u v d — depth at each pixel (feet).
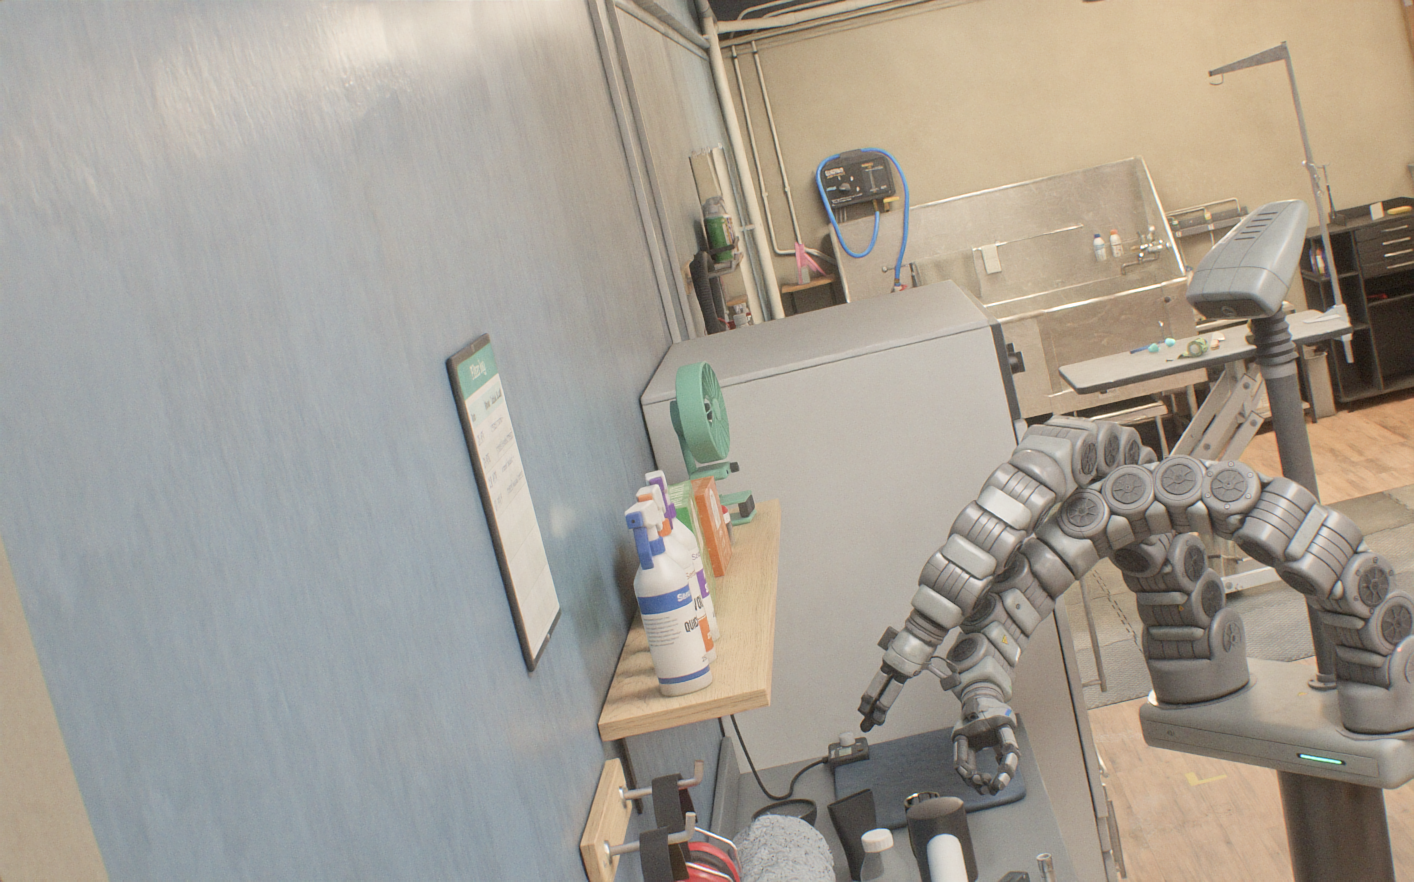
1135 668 20.751
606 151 12.480
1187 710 10.584
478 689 5.563
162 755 3.167
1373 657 9.394
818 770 10.980
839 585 11.176
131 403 3.398
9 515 2.796
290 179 4.793
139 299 3.551
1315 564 9.223
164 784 3.144
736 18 31.428
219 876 3.281
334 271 5.030
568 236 9.731
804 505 11.108
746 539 9.976
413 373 5.674
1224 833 15.926
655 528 7.399
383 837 4.300
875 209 31.604
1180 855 15.728
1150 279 31.596
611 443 9.553
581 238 10.220
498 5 9.117
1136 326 29.716
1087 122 31.459
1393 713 9.383
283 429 4.281
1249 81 31.221
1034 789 9.856
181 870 3.122
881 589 11.169
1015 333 29.724
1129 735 18.862
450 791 4.978
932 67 31.424
